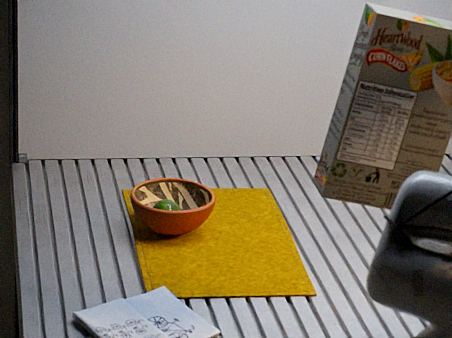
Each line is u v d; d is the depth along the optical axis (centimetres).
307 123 282.6
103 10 262.3
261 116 279.6
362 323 215.3
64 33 262.7
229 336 206.9
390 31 187.3
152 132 276.0
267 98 278.1
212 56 271.4
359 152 194.2
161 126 275.8
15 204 250.6
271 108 279.3
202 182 267.4
